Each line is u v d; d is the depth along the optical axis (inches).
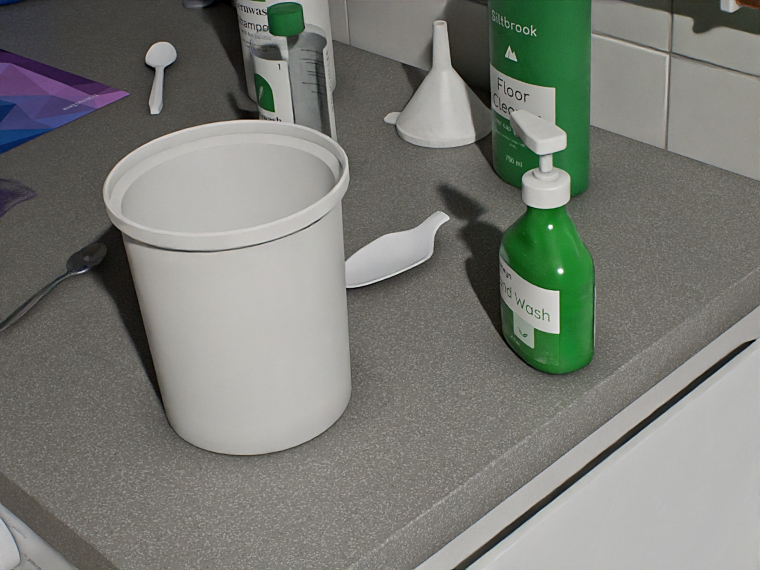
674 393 39.56
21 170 48.88
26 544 38.29
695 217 42.47
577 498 34.47
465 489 32.73
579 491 34.48
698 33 43.94
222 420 33.51
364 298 39.95
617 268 40.29
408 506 32.10
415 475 33.03
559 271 34.32
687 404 37.12
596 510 35.30
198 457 34.25
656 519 37.72
